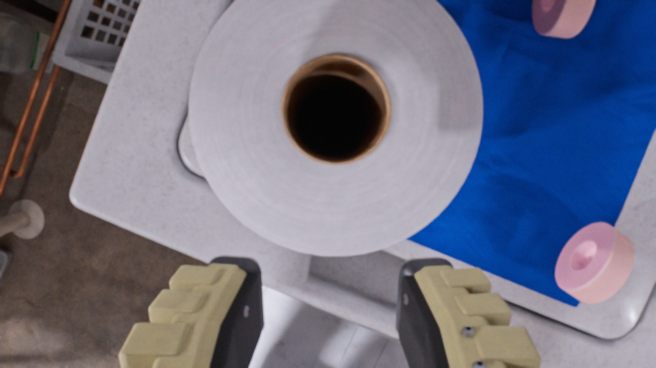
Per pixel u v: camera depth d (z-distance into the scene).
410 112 0.194
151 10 0.421
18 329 1.393
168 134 0.430
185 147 0.428
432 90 0.193
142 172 0.433
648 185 0.428
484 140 0.424
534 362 0.082
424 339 0.096
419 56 0.192
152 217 0.436
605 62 0.418
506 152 0.425
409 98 0.194
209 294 0.102
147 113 0.429
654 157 0.426
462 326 0.092
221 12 0.424
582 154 0.425
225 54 0.193
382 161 0.196
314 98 0.336
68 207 1.363
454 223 0.430
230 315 0.098
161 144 0.431
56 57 1.064
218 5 0.421
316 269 0.482
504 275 0.434
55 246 1.372
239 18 0.191
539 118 0.423
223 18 0.191
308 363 0.616
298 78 0.206
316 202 0.197
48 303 1.386
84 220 1.366
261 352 0.615
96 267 1.377
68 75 1.334
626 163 0.425
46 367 1.402
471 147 0.195
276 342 0.614
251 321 0.109
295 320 0.612
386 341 0.614
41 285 1.382
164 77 0.426
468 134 0.195
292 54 0.192
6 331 1.394
